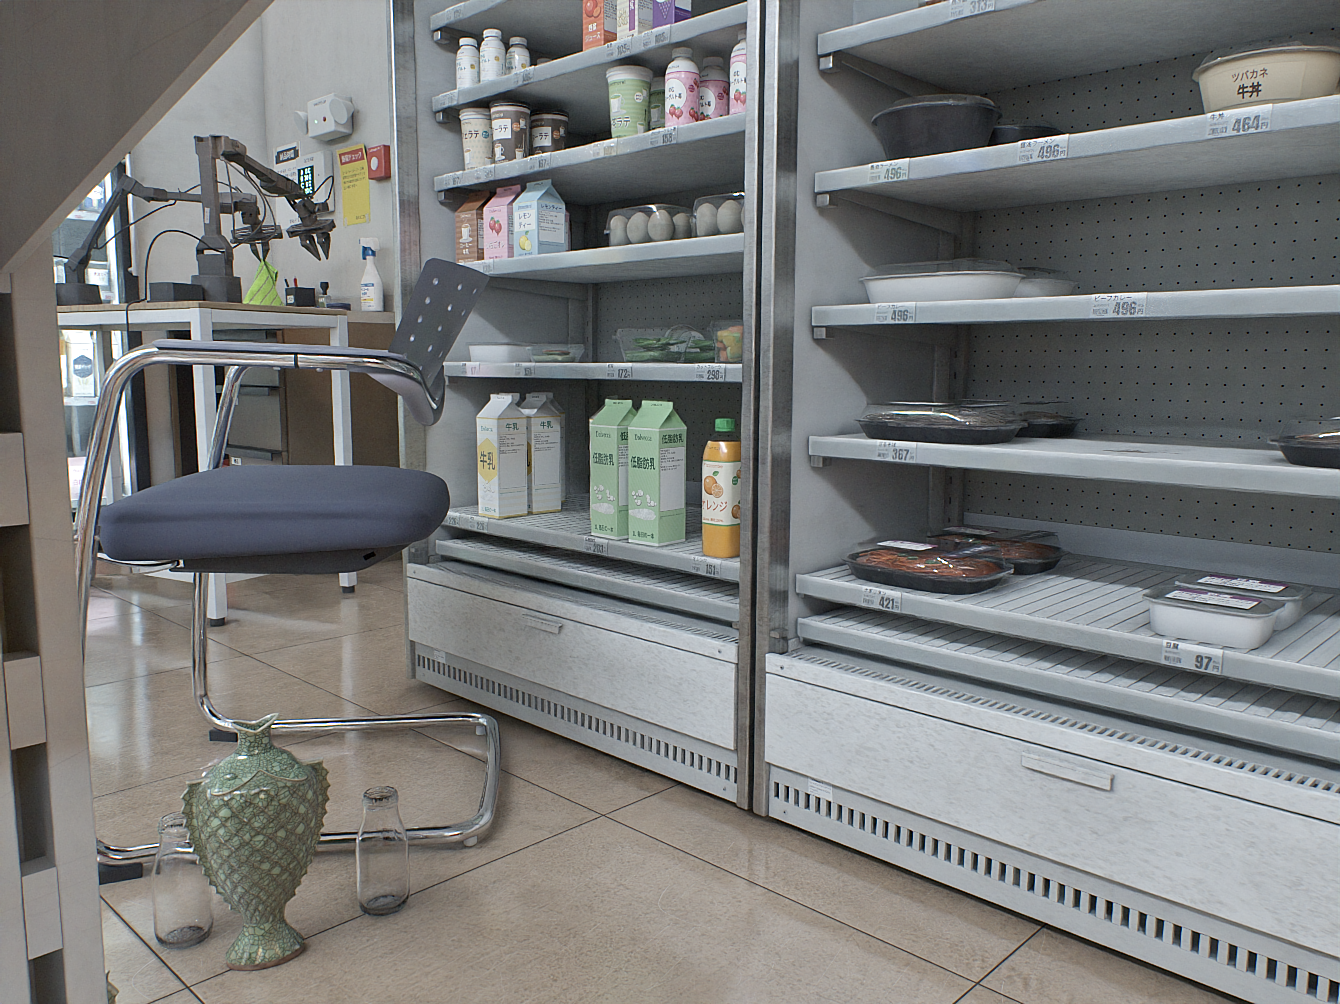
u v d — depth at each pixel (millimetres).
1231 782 1045
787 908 1283
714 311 2113
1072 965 1164
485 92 1911
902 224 1608
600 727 1740
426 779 1673
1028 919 1259
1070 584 1430
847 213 1503
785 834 1483
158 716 1963
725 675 1512
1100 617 1245
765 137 1378
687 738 1599
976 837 1267
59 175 180
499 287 2194
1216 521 1491
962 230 1704
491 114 1947
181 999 1095
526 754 1781
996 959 1175
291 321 2757
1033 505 1680
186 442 3800
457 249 2049
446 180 2017
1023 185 1439
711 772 1570
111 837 1466
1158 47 1408
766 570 1446
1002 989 1119
